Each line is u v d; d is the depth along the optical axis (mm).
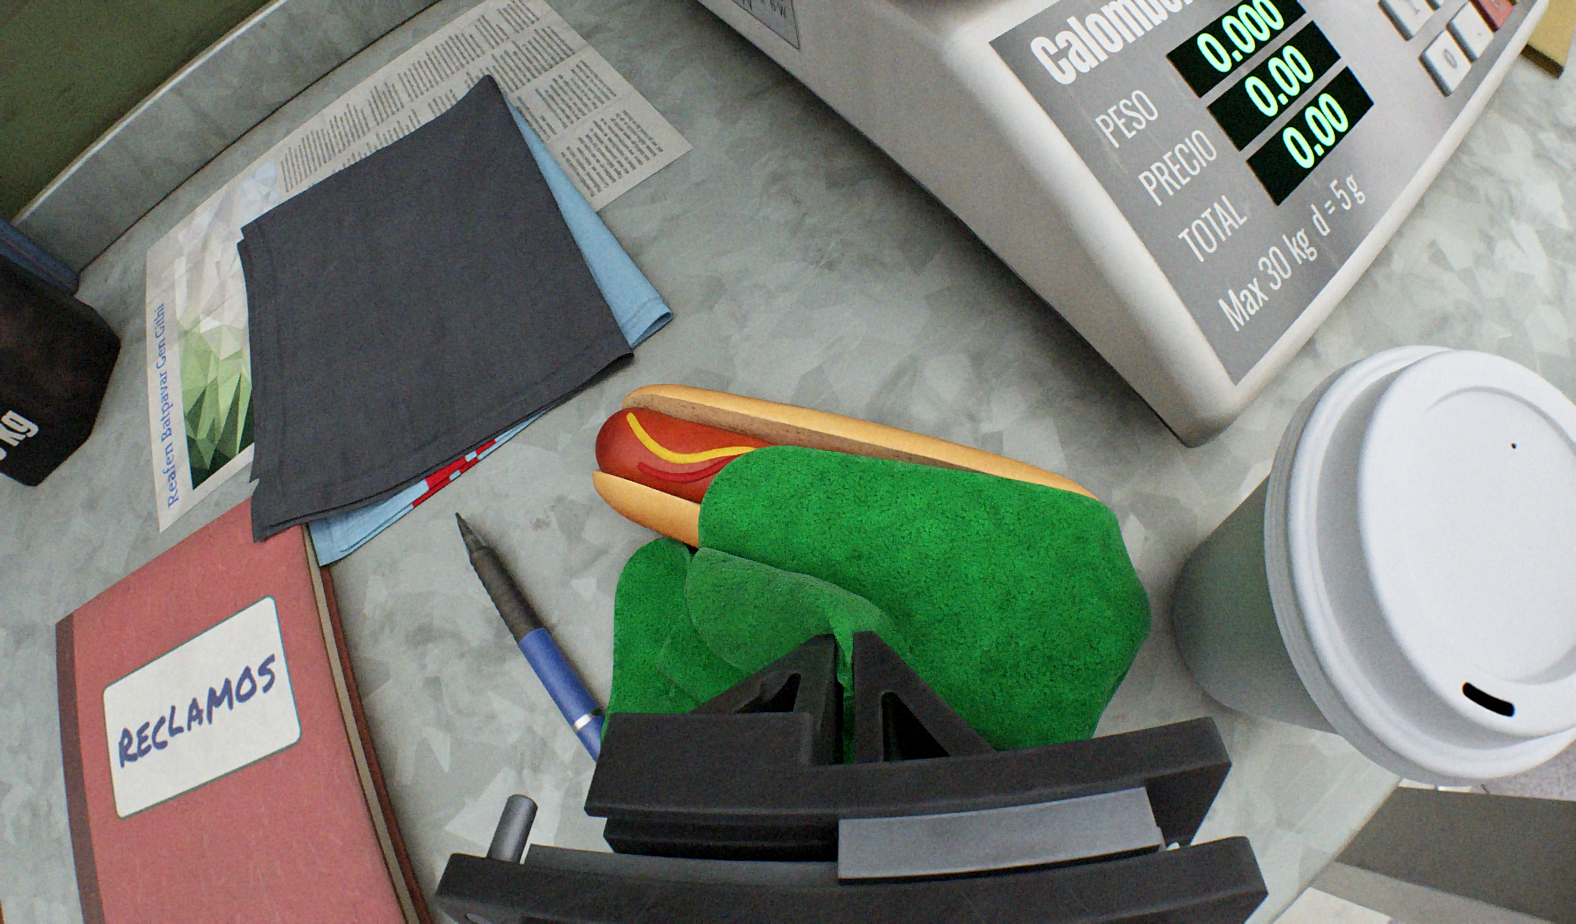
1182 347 151
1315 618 85
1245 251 154
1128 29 167
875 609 144
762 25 261
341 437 243
